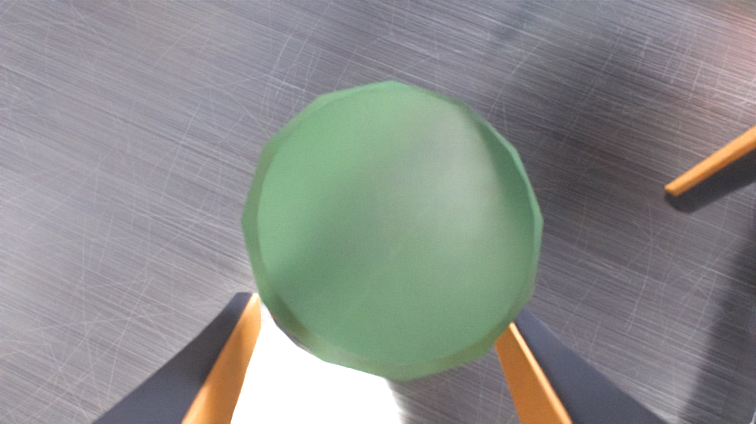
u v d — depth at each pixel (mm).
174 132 203
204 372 77
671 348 181
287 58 207
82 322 191
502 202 83
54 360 189
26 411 186
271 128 202
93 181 201
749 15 201
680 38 201
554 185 193
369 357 74
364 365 75
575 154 195
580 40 203
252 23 210
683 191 87
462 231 81
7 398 187
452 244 80
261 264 76
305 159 80
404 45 206
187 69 208
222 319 93
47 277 195
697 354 180
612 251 188
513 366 88
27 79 210
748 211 188
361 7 209
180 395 71
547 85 200
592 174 193
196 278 192
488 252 81
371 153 82
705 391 178
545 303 185
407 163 82
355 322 75
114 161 202
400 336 76
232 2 212
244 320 94
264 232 77
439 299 78
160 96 206
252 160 200
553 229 190
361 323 75
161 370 77
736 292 183
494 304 79
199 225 196
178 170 200
